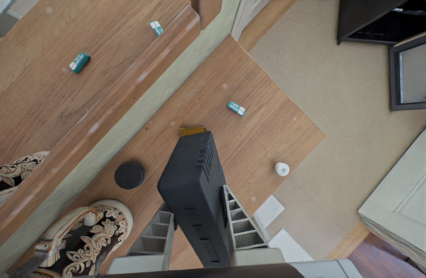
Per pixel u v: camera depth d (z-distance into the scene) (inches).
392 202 48.64
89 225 13.51
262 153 18.01
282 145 18.13
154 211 17.47
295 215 53.25
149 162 17.04
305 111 50.89
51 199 12.05
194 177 4.18
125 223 15.94
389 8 35.56
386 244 57.02
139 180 16.04
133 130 15.46
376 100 52.63
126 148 16.74
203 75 16.84
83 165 12.08
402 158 54.09
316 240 54.59
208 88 16.98
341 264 3.00
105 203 16.18
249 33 47.53
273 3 47.47
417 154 51.45
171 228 4.44
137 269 3.39
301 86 50.18
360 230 55.57
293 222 53.38
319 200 53.58
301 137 18.25
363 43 50.83
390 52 50.51
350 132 52.70
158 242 4.16
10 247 12.67
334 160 52.96
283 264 2.54
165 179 4.36
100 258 12.58
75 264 10.69
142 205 17.31
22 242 14.03
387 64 52.02
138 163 16.67
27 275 8.46
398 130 54.10
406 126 54.24
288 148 18.22
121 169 15.81
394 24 49.32
